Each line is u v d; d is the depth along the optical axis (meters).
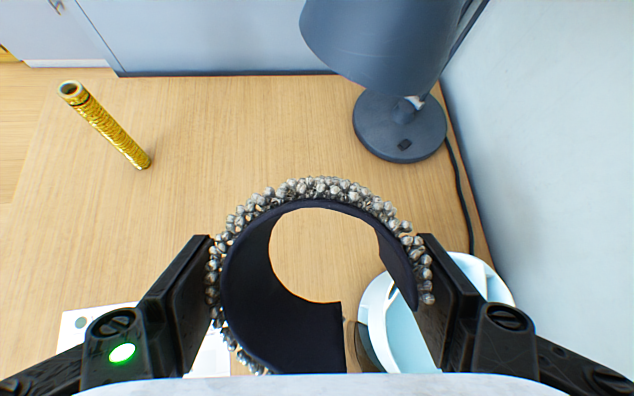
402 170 0.513
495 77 0.467
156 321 0.082
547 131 0.379
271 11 0.474
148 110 0.518
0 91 1.352
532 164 0.405
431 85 0.260
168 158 0.487
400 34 0.211
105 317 0.077
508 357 0.066
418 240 0.095
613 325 0.313
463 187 0.510
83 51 1.337
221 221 0.455
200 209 0.459
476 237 0.478
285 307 0.136
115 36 0.489
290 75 0.603
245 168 0.491
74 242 0.426
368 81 0.232
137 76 0.570
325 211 0.474
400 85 0.236
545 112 0.381
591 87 0.322
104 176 0.467
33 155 0.471
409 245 0.093
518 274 0.442
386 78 0.230
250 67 0.575
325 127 0.534
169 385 0.052
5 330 0.380
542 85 0.383
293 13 0.481
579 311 0.350
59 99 0.512
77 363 0.070
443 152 0.534
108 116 0.371
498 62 0.458
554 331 0.385
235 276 0.107
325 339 0.123
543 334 0.403
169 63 0.549
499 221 0.476
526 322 0.077
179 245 0.436
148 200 0.458
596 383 0.066
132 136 0.497
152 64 0.547
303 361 0.111
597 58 0.314
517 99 0.425
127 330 0.072
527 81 0.406
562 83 0.355
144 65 0.548
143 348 0.067
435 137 0.518
